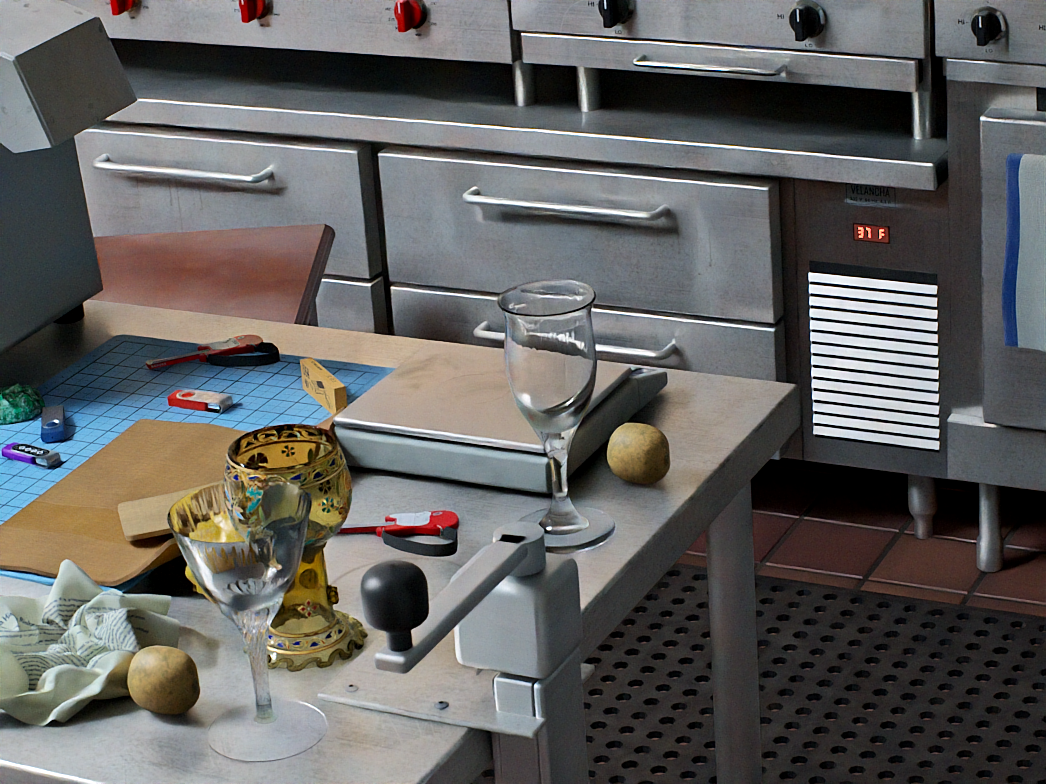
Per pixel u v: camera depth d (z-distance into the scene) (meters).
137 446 2.325
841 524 4.168
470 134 4.033
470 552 2.116
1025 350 3.748
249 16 4.060
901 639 3.802
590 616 2.026
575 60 3.886
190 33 4.156
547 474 2.179
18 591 2.105
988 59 3.617
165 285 3.834
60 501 2.235
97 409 2.415
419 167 4.105
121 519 2.185
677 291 3.994
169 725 1.901
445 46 3.971
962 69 3.642
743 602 2.402
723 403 2.340
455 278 4.152
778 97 4.045
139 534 2.142
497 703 1.878
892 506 4.207
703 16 3.775
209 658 1.987
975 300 3.808
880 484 4.281
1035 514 4.146
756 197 3.880
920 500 4.063
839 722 3.610
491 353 2.354
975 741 3.554
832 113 3.960
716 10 3.763
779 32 3.734
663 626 3.888
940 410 3.937
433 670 1.939
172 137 4.283
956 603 3.907
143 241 4.008
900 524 4.149
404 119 4.074
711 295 3.972
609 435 2.272
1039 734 3.553
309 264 3.870
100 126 4.357
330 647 1.973
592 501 2.183
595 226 4.012
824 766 3.524
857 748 3.546
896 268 3.883
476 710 1.883
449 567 2.095
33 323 2.531
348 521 2.180
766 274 3.920
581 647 2.018
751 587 2.405
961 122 3.716
